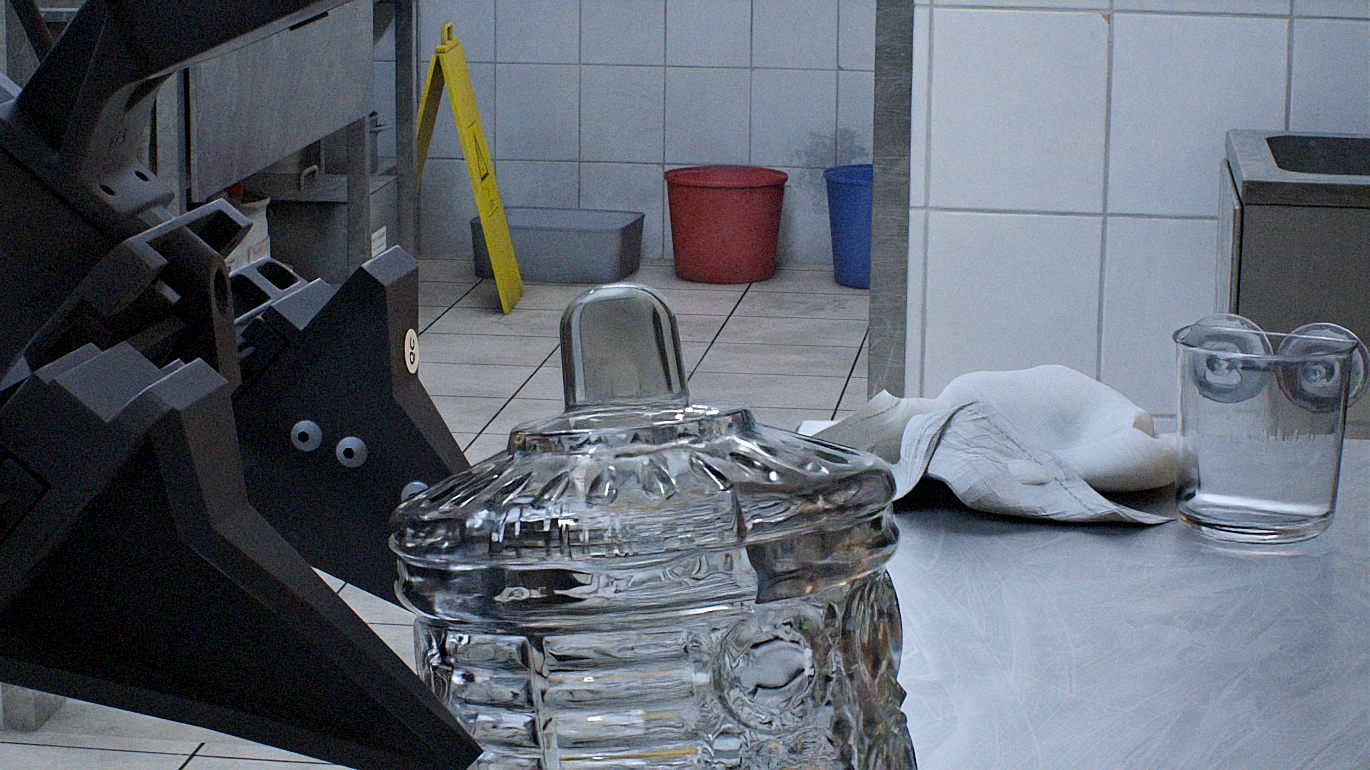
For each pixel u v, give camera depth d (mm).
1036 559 1446
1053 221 3455
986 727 1199
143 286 486
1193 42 3385
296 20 500
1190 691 1245
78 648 476
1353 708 1221
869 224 6828
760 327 6433
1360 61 3365
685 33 7130
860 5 7060
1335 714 1214
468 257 7265
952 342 3505
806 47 7100
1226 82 3391
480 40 7199
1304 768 1149
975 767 1152
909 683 1255
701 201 6881
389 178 6161
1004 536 1488
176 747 3730
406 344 555
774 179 7058
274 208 5880
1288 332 3028
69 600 477
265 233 5305
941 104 3440
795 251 7221
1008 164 3447
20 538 446
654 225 7251
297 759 3695
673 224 6972
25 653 467
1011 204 3457
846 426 1583
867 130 7128
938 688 1248
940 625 1338
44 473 443
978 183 3456
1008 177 3450
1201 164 3417
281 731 476
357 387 549
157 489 469
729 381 5894
